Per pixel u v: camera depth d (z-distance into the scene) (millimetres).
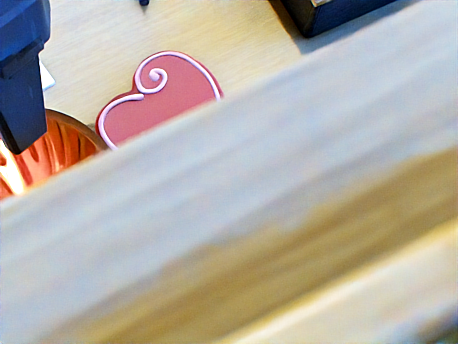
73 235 119
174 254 117
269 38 612
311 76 127
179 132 124
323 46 609
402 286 84
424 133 123
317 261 116
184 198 120
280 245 117
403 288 84
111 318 114
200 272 116
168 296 115
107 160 123
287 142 123
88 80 603
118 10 624
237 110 125
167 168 122
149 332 113
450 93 125
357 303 84
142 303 115
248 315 114
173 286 116
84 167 122
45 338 113
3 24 332
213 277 116
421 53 128
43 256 118
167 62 597
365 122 124
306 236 118
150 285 116
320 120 124
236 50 609
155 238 118
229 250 117
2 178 523
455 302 84
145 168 122
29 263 117
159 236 118
